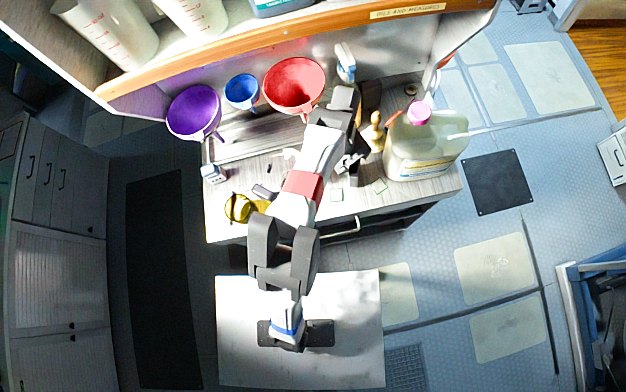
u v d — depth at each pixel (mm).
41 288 1222
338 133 458
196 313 1689
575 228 1522
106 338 1592
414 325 1519
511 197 1640
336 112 488
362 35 658
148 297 1751
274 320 500
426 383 1410
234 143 897
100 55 459
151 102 633
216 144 905
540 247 1531
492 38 1991
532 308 1438
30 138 1317
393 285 1599
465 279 1550
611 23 1900
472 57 1957
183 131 716
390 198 790
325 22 419
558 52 1888
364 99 819
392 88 887
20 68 2887
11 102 2207
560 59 1868
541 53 1902
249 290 742
